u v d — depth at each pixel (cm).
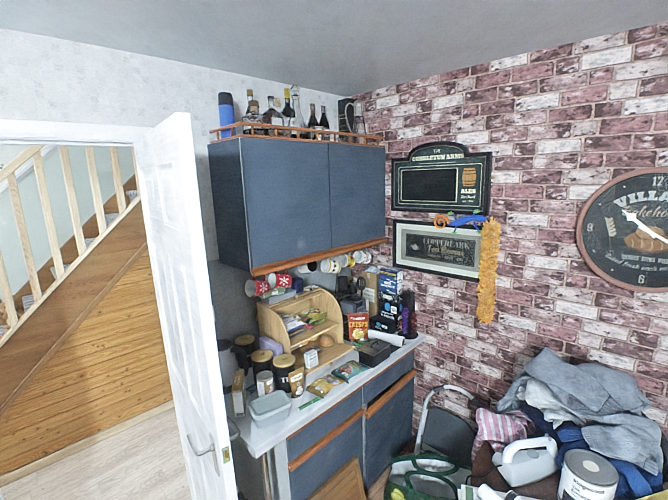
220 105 149.2
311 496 150.8
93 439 233.2
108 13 98.4
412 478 182.3
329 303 197.1
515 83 149.1
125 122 131.3
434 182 184.2
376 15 107.9
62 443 220.8
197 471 144.1
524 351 167.5
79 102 119.6
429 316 203.9
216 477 111.8
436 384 209.0
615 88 125.0
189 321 103.8
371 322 214.3
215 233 165.5
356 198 190.8
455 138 173.3
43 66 110.8
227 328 176.6
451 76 168.7
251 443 124.6
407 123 191.2
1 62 103.0
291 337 176.6
